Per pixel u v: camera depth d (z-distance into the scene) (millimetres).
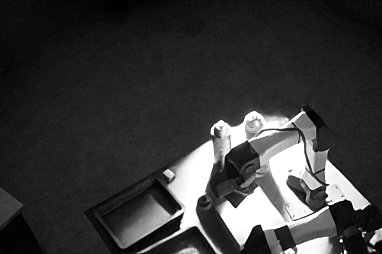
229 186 1931
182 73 3796
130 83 3775
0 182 3483
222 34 3929
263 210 2258
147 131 3606
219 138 2267
